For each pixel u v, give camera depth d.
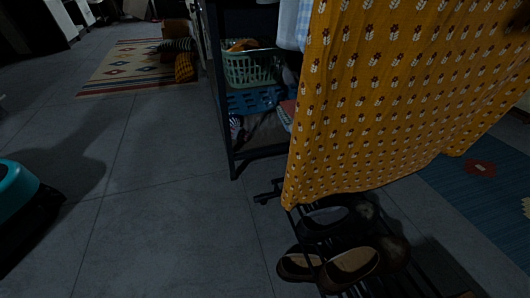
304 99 0.217
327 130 0.261
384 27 0.180
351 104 0.238
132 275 0.648
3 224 0.629
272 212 0.812
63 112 1.327
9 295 0.608
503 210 0.821
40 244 0.716
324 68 0.194
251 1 0.501
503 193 0.881
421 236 0.745
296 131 0.253
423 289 0.625
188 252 0.700
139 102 1.424
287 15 0.293
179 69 1.550
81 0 2.658
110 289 0.620
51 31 2.103
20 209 0.665
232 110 1.057
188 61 1.552
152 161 1.012
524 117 1.277
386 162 0.341
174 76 1.732
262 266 0.669
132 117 1.290
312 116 0.231
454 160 1.024
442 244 0.725
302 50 0.237
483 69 0.256
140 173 0.955
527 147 1.105
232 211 0.814
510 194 0.877
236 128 0.871
